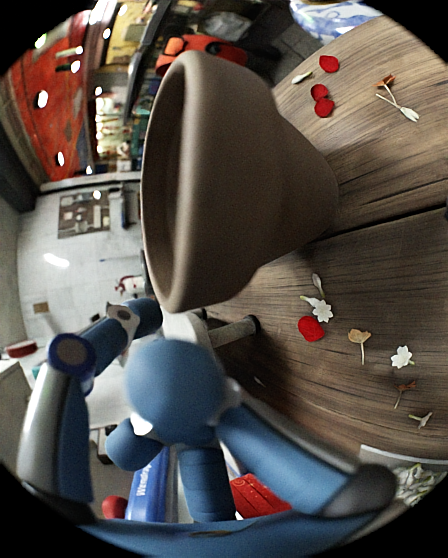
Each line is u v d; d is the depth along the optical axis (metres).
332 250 0.106
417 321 0.060
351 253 0.095
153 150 0.098
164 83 0.052
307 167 0.056
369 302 0.087
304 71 0.076
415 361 0.058
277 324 0.162
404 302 0.068
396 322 0.072
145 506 0.068
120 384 0.661
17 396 0.153
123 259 2.388
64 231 1.933
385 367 0.075
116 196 2.288
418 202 0.053
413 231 0.060
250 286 0.190
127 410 0.469
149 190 0.113
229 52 0.583
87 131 4.292
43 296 1.692
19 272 1.482
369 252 0.084
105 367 0.051
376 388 0.079
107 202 2.299
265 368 0.186
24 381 0.212
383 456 0.054
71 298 1.933
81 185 2.077
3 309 1.008
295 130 0.055
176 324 0.185
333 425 0.106
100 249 2.224
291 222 0.060
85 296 2.048
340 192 0.092
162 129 0.087
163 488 0.114
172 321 0.202
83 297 2.031
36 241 1.678
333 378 0.111
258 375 0.200
